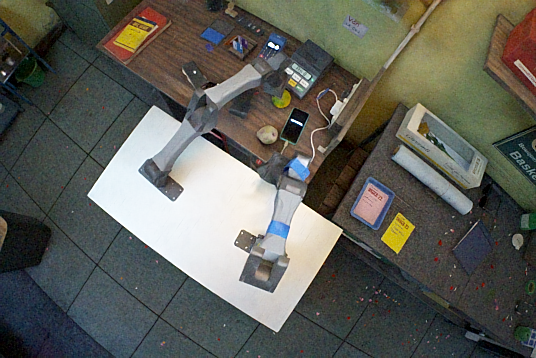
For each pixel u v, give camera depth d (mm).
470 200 1093
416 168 1099
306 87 1197
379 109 1392
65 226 1776
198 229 1066
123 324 1680
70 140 1899
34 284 1669
